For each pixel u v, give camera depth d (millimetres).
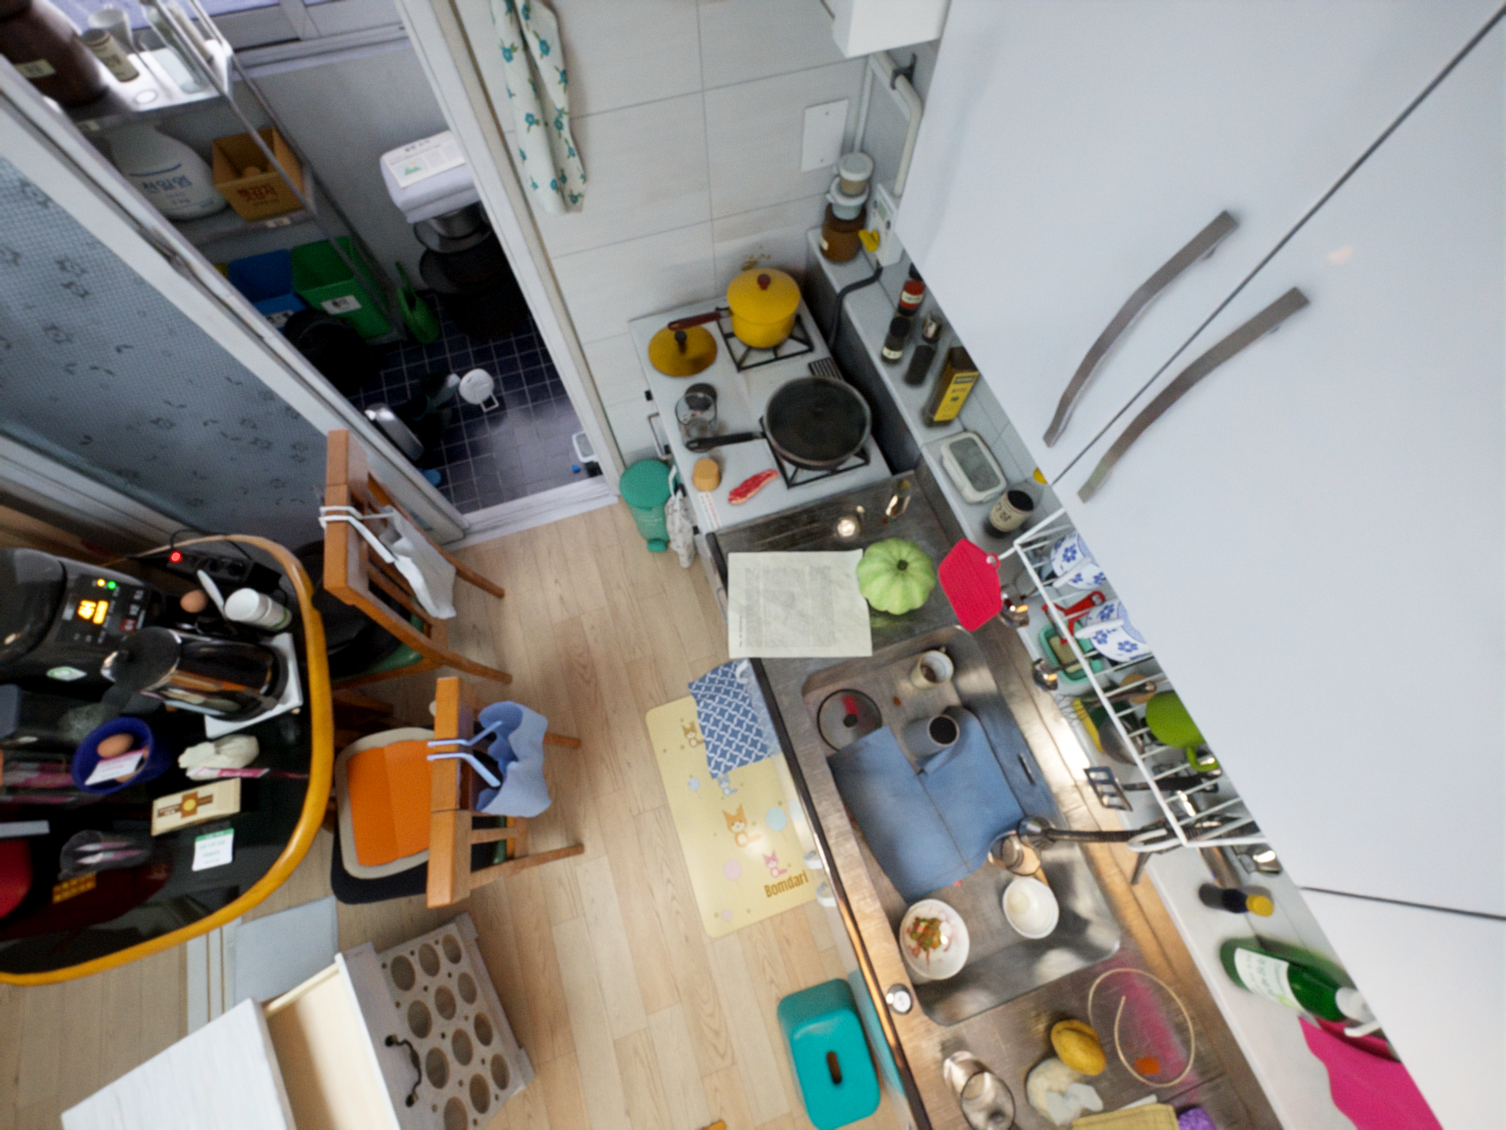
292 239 2253
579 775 1868
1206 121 356
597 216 1209
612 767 1877
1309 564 380
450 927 1624
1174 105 371
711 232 1329
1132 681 881
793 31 1029
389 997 1075
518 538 2166
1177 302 410
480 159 1070
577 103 1018
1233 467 409
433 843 932
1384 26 273
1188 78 358
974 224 584
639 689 1967
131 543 1602
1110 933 992
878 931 972
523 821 1463
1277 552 398
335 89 1904
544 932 1711
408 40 1887
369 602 1201
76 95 1572
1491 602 301
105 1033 1619
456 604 2072
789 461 1256
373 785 1319
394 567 1371
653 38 971
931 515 1251
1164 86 373
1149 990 944
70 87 1550
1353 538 351
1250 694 453
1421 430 306
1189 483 446
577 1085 1582
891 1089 1309
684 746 1889
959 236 612
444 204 1999
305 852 1148
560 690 1965
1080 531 578
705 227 1313
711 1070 1595
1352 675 377
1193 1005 932
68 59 1514
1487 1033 367
